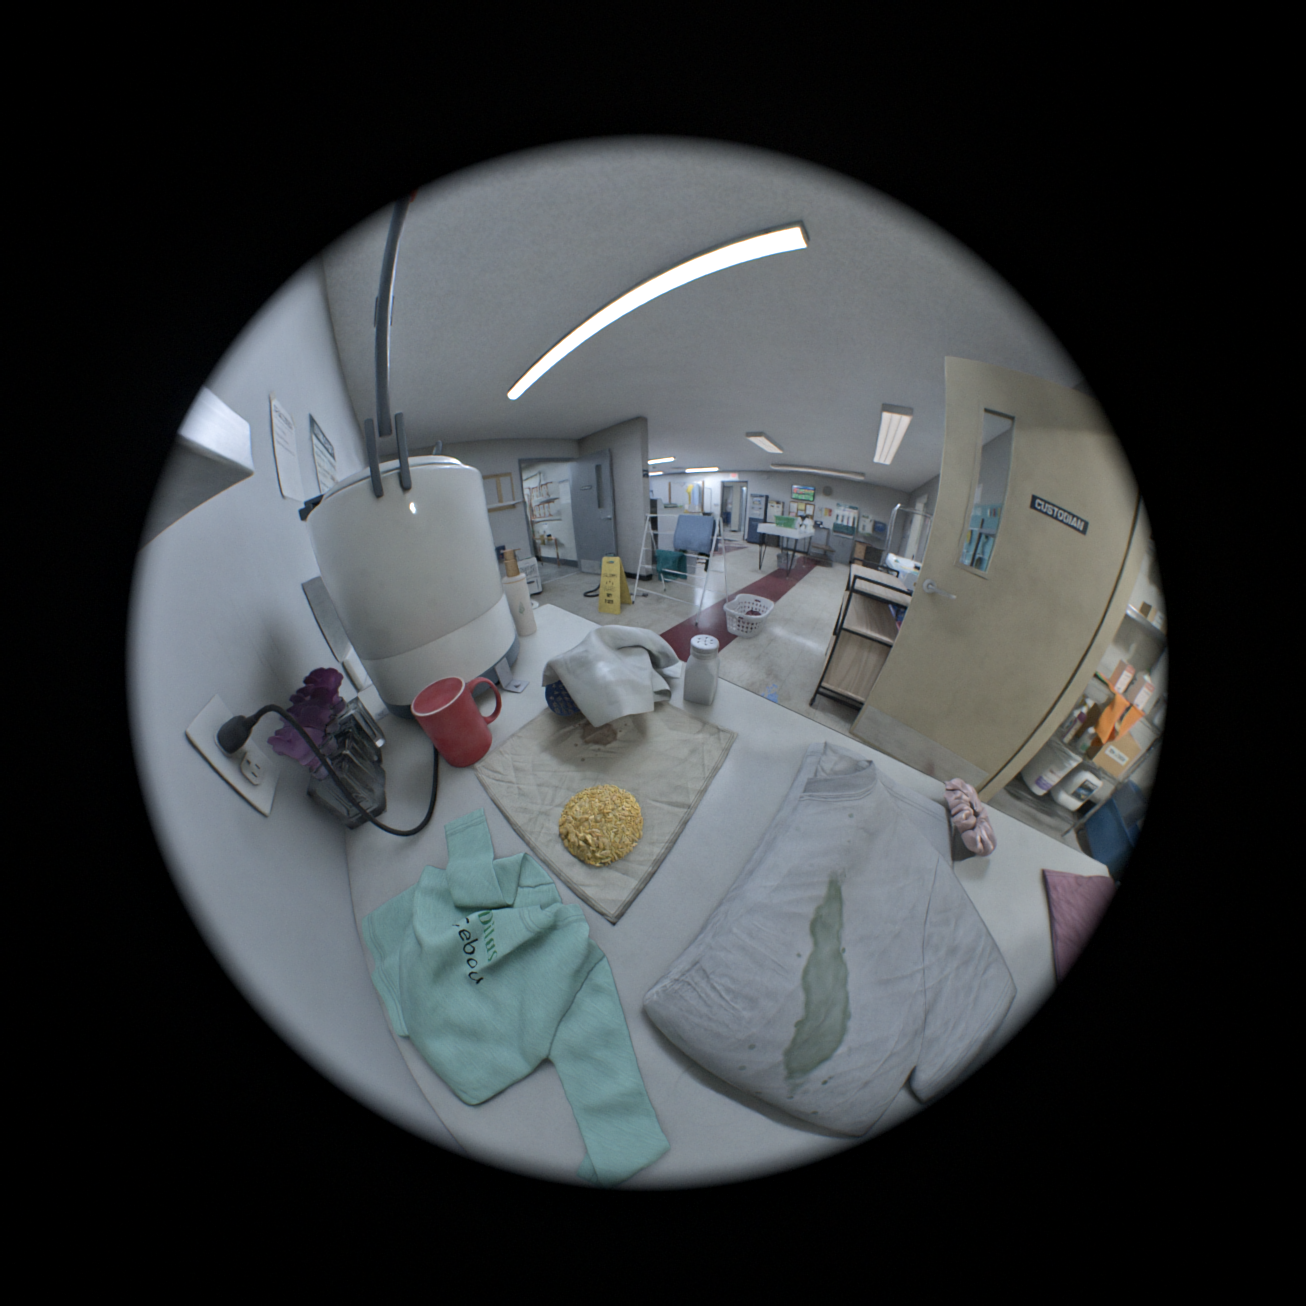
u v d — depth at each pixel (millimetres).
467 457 2462
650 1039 75
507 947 118
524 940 125
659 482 9323
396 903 126
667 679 444
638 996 106
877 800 188
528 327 721
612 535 3821
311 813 130
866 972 74
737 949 104
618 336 957
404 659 281
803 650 2188
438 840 202
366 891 126
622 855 209
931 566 722
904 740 1050
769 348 954
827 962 88
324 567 181
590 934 149
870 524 5080
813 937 103
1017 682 477
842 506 5353
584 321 747
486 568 362
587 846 207
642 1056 63
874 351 600
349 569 193
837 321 501
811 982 76
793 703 1627
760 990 78
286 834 79
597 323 747
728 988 84
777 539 7177
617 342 1026
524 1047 55
